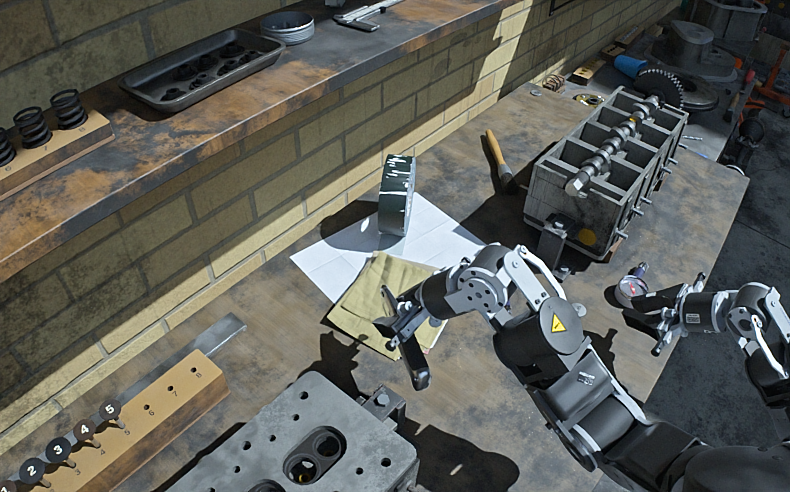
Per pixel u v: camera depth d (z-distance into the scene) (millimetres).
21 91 533
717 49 1777
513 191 1088
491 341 843
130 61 622
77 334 749
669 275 935
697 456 391
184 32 660
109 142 505
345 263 968
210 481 543
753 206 2443
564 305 562
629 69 1657
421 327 846
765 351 571
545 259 937
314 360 823
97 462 636
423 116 1196
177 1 629
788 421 575
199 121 527
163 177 482
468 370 806
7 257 393
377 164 1148
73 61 565
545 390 545
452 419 747
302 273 953
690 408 1671
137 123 529
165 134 511
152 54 641
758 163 2720
